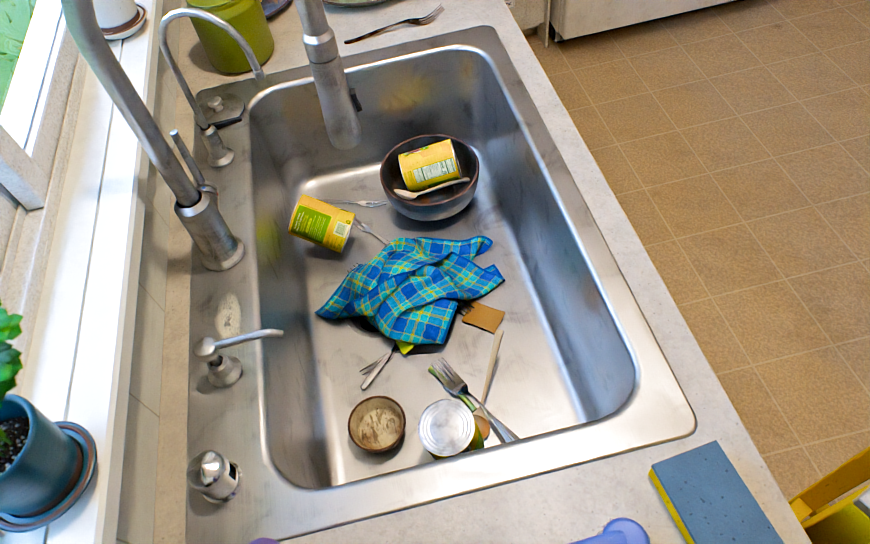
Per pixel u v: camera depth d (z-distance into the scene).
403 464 0.859
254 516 0.621
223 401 0.702
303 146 1.152
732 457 0.603
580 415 0.867
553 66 2.436
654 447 0.618
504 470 0.619
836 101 2.140
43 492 0.450
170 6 1.168
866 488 0.605
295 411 0.805
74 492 0.474
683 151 2.085
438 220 1.118
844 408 1.514
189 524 0.623
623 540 0.537
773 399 1.547
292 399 0.807
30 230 0.667
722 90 2.242
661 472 0.575
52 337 0.587
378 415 0.899
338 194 1.185
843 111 2.108
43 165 0.693
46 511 0.477
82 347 0.576
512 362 0.932
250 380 0.715
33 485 0.437
